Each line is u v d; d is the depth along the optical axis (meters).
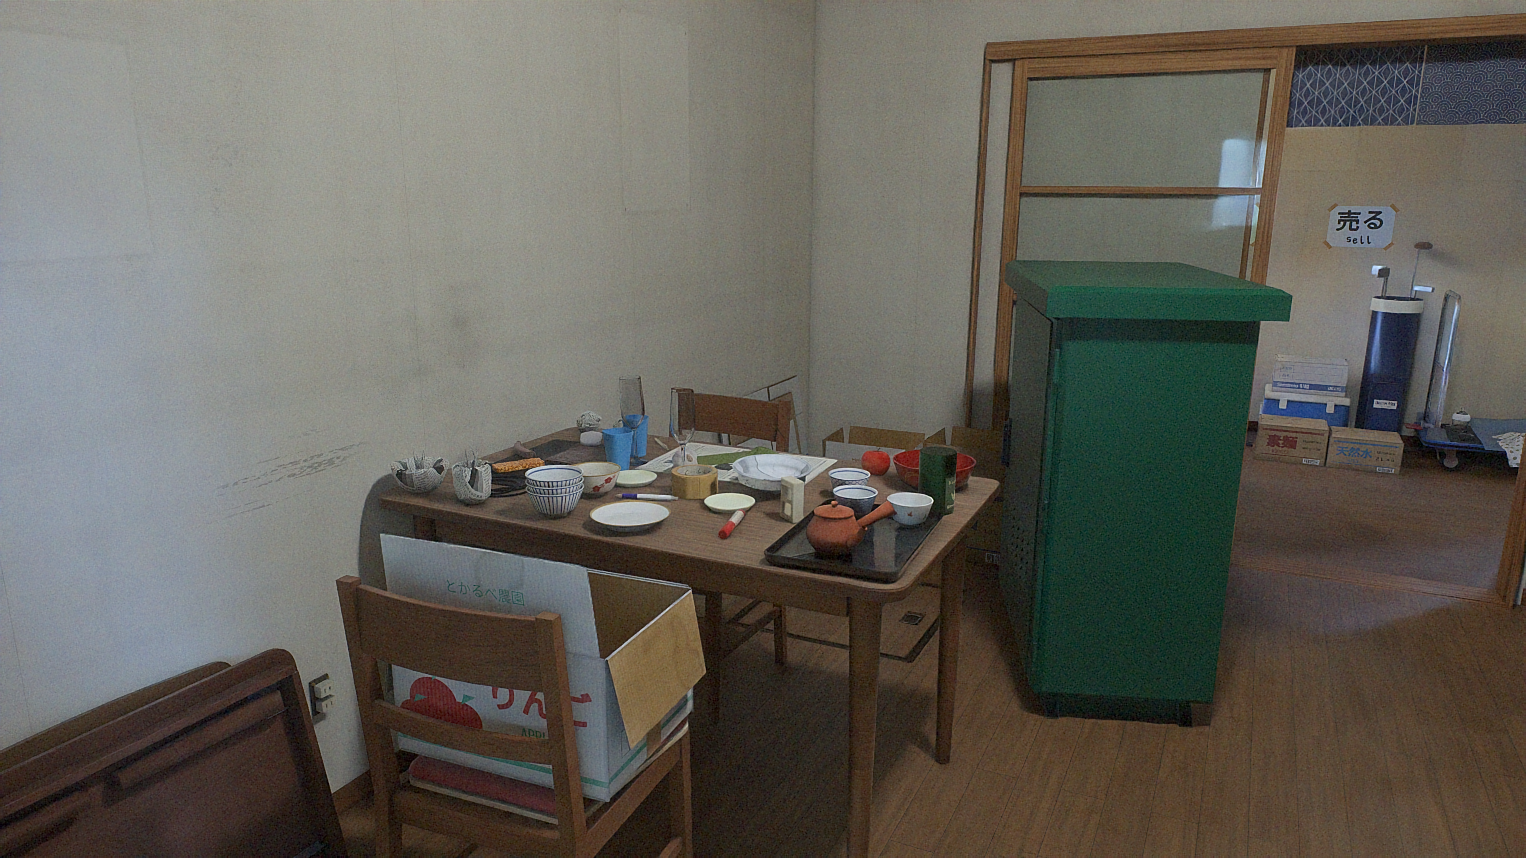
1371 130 5.393
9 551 1.624
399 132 2.245
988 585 3.646
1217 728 2.698
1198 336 2.438
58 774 1.616
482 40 2.445
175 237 1.812
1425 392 5.543
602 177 2.943
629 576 1.867
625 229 3.078
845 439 4.489
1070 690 2.693
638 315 3.196
